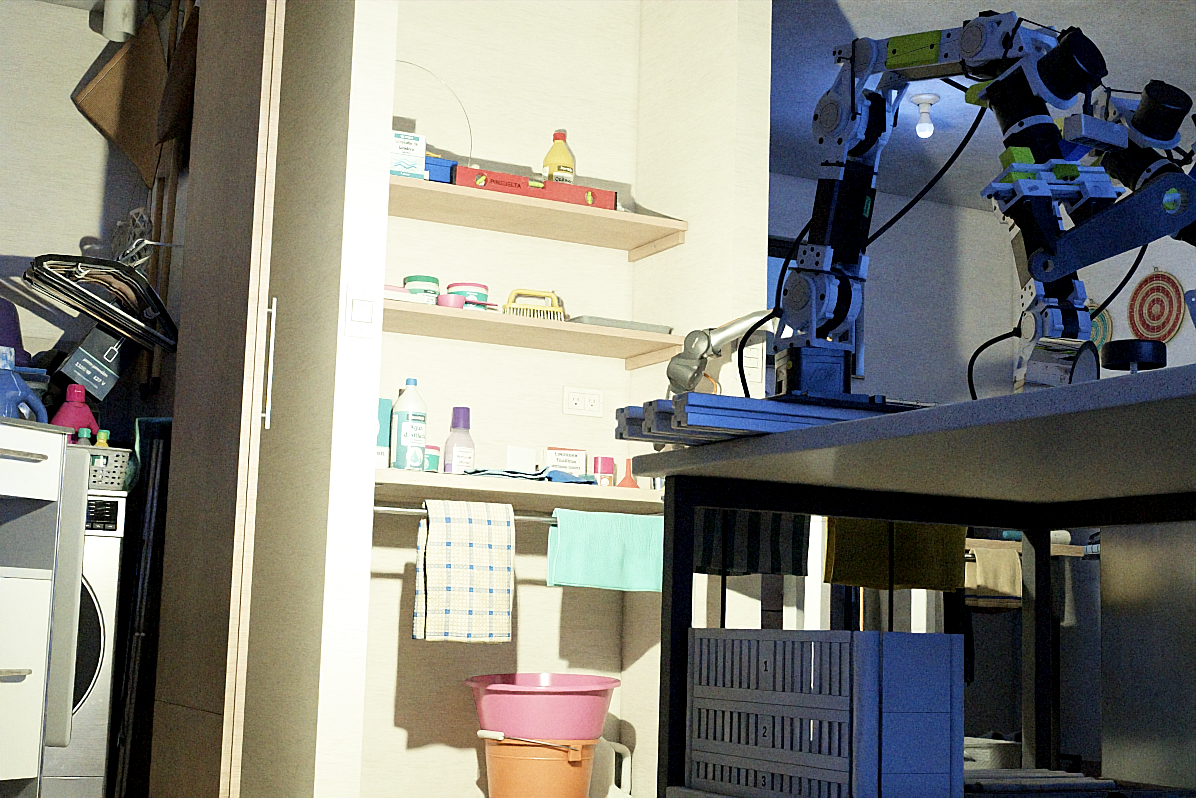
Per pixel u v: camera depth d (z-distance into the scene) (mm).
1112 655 4321
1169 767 4078
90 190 5143
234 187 3974
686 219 4414
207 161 4257
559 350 4503
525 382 4468
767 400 2041
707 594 4153
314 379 3813
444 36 4465
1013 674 7258
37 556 3232
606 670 4488
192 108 4624
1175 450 1849
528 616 4400
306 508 3780
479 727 4305
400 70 4396
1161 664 4135
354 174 3750
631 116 4705
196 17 4702
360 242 3740
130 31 5015
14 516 3273
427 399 4334
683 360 4013
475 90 4491
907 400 6765
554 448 4403
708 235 4305
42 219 5068
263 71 3831
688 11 4505
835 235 2147
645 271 4589
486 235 4460
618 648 4511
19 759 3123
